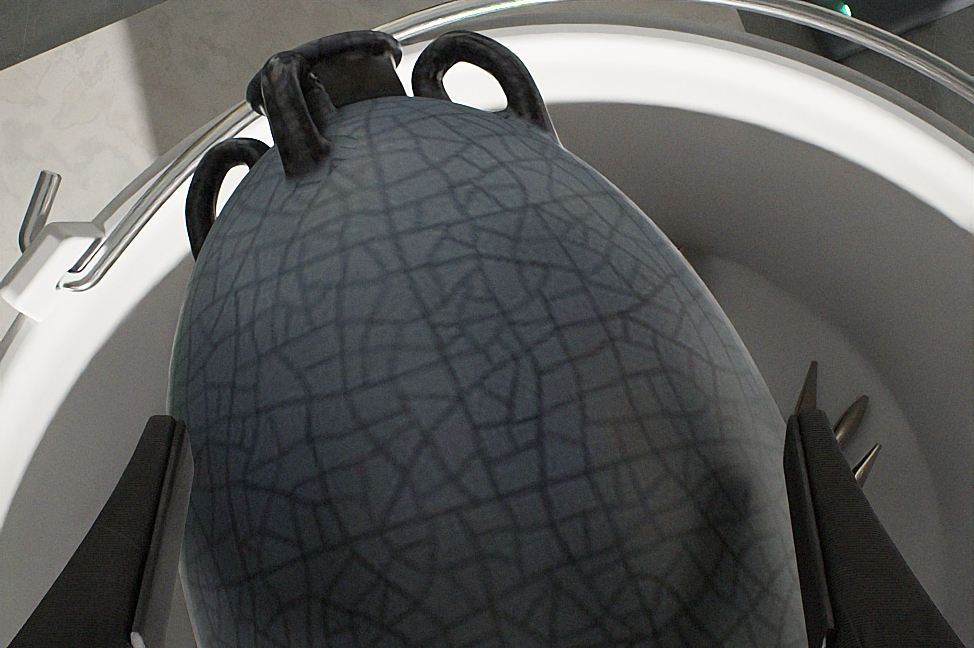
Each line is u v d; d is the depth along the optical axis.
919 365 0.612
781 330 0.691
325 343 0.223
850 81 0.416
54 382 0.454
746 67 0.419
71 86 0.723
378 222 0.230
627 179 0.582
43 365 0.439
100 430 0.503
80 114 0.722
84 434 0.492
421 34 0.426
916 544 0.683
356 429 0.218
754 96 0.441
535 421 0.216
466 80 0.447
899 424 0.685
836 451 0.216
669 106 0.477
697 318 0.237
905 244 0.508
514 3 0.420
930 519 0.683
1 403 0.431
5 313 0.721
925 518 0.683
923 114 0.414
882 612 0.196
